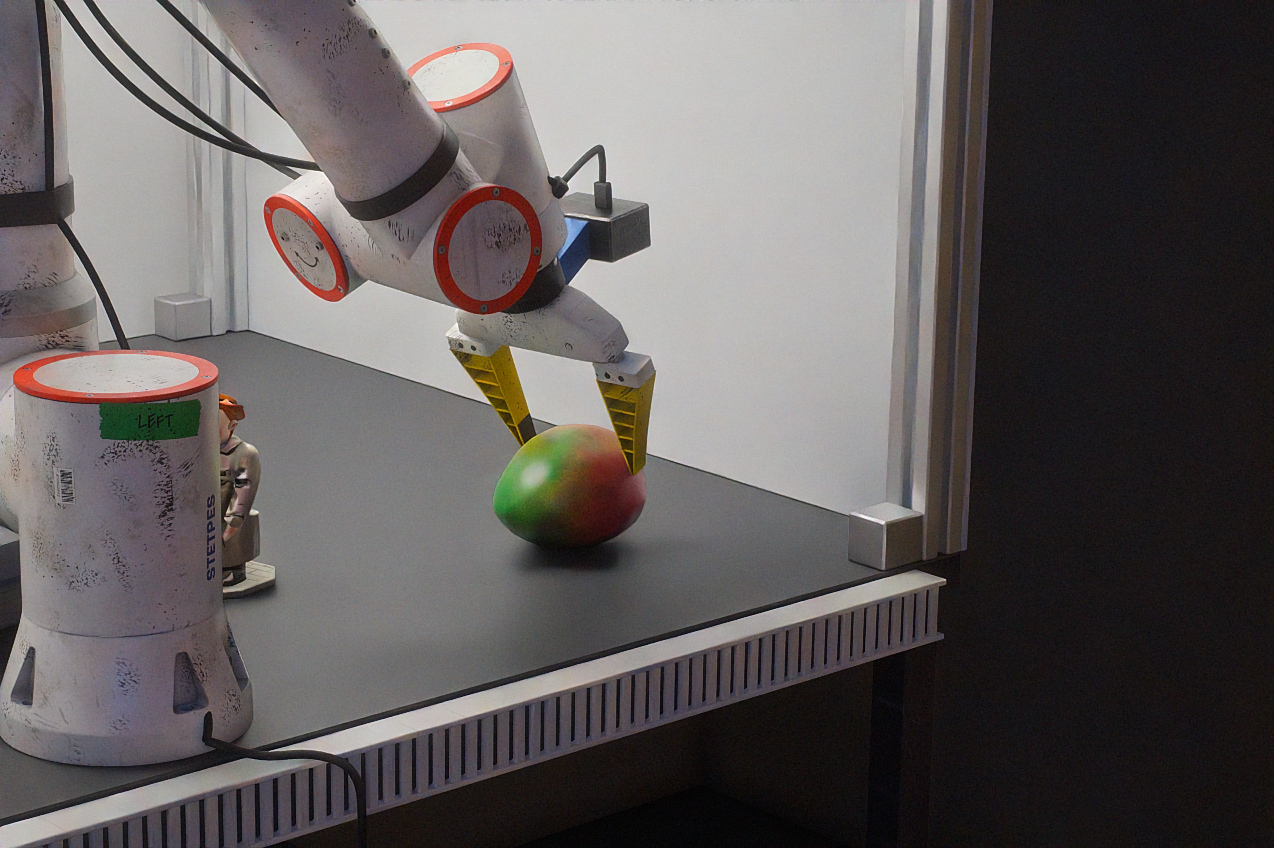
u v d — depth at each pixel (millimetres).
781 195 2158
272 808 1660
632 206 2025
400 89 1708
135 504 1630
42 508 1641
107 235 2636
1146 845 3016
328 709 1745
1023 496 3064
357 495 2189
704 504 2182
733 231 2202
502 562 2034
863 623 1975
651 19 2233
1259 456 2830
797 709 3374
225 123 2661
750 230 2188
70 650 1651
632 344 2310
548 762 3337
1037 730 3102
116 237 2643
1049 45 2940
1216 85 2797
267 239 2668
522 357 2417
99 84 2599
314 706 1750
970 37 1975
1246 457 2841
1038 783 3114
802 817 3398
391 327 2547
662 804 3459
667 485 2230
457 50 1916
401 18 2466
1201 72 2807
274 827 1667
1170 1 2821
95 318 1770
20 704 1670
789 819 3415
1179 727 2958
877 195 2084
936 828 3238
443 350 2496
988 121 3016
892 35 2049
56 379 1651
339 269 1829
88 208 2617
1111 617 3001
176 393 1628
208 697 1673
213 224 2663
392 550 2057
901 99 2052
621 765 3421
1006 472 3076
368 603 1941
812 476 2181
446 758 1746
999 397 3066
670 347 2277
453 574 2006
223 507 1938
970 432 2058
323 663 1825
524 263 1780
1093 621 3020
